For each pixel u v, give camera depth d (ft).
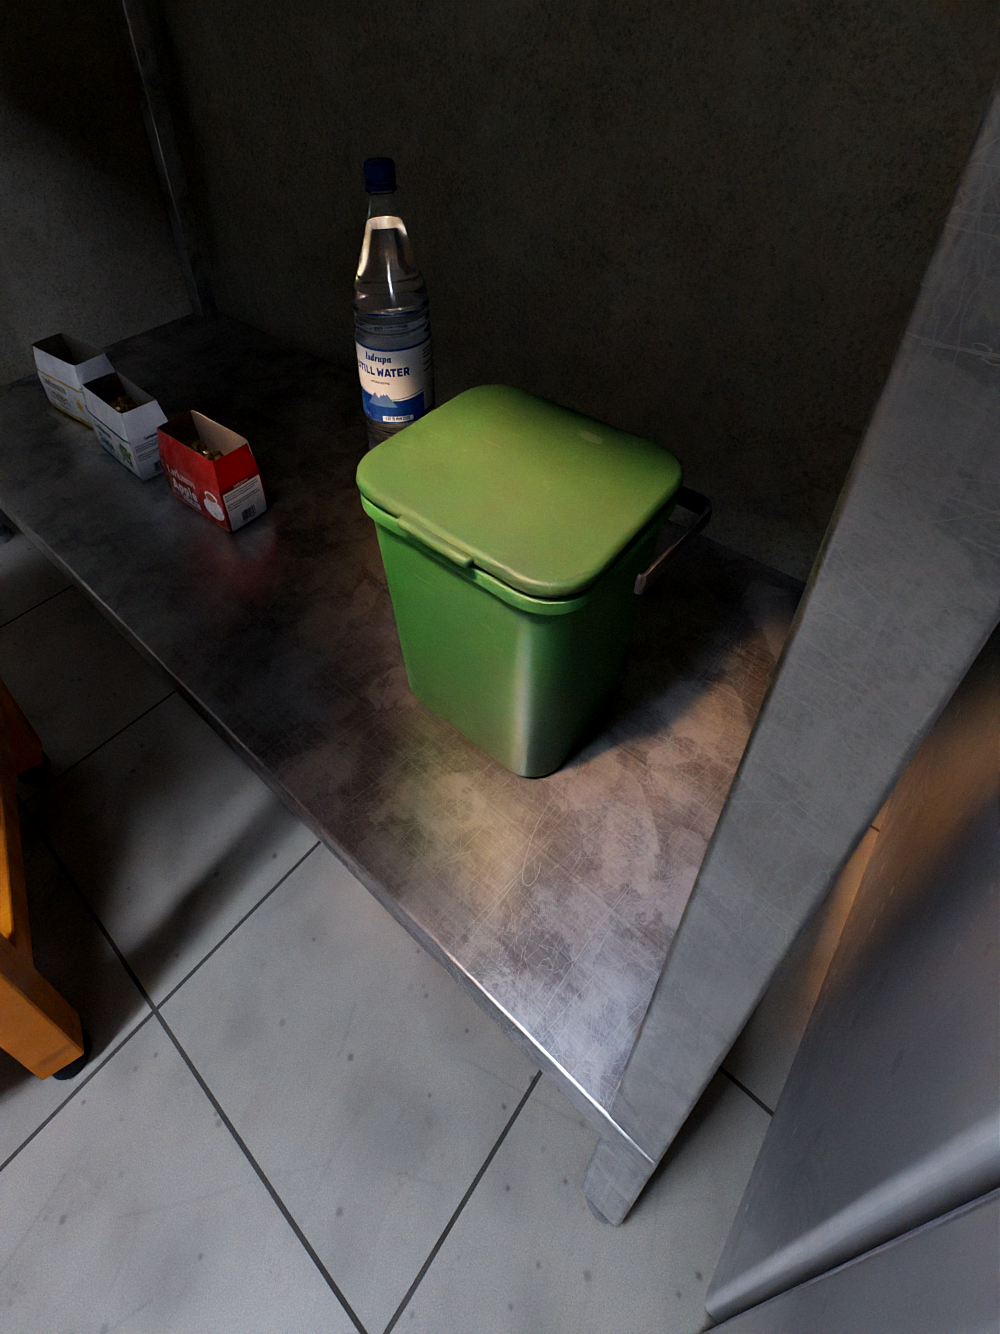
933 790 1.706
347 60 2.777
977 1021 0.790
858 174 1.804
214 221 3.982
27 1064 1.822
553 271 2.578
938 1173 0.734
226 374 3.583
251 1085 1.944
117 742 2.796
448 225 2.818
